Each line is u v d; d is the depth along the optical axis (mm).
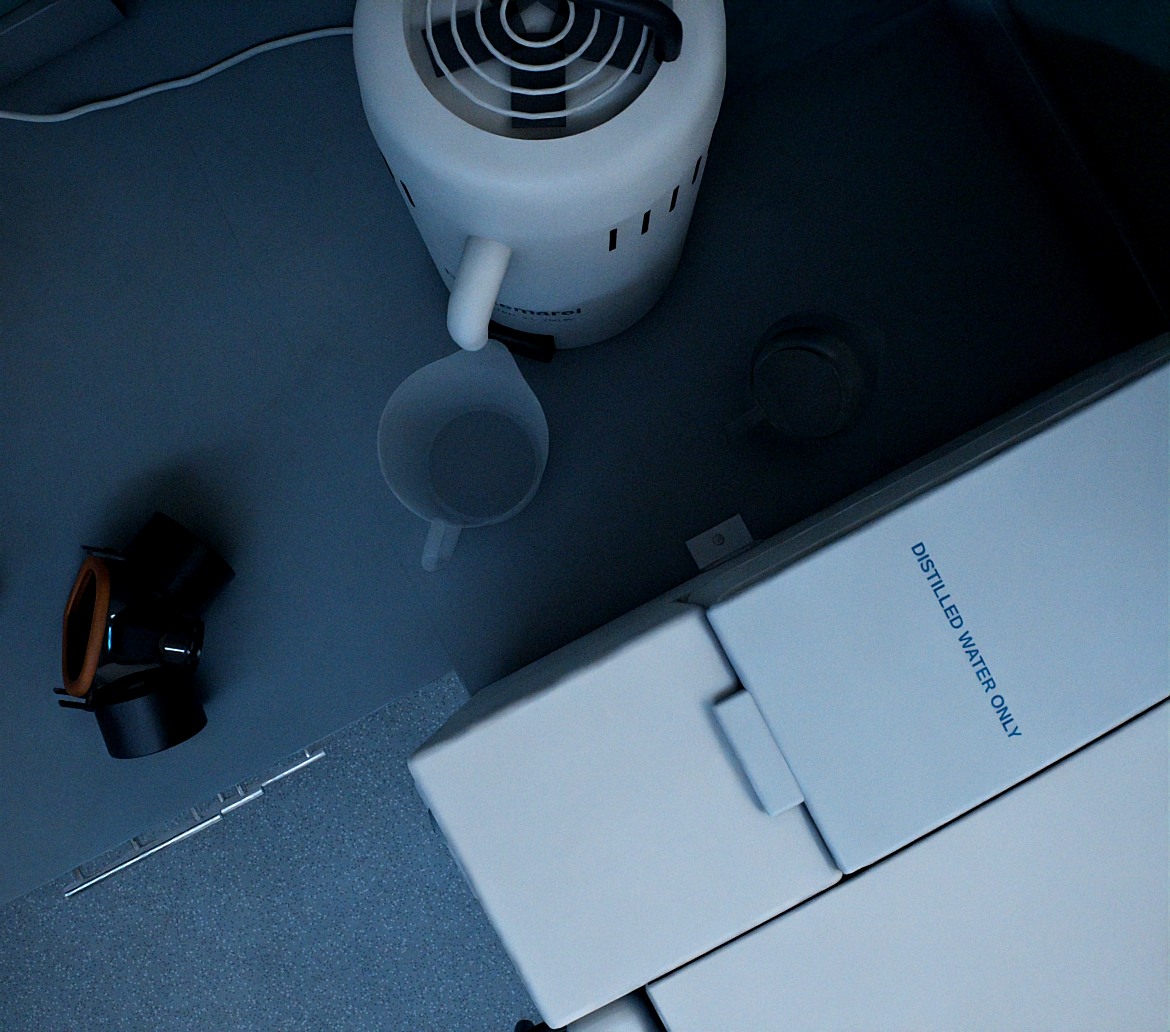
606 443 985
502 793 568
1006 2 929
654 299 954
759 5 833
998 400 988
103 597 867
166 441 984
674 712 570
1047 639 564
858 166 994
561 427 985
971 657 563
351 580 981
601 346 988
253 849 1865
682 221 794
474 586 981
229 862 1864
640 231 711
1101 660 563
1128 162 884
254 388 985
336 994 1858
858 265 991
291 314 988
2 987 1855
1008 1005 566
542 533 983
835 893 567
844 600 564
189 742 976
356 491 983
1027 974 566
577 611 981
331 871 1864
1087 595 564
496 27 618
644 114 611
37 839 972
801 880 567
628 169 618
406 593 980
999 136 995
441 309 988
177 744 908
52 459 983
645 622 649
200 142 992
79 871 1084
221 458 983
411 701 1874
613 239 696
